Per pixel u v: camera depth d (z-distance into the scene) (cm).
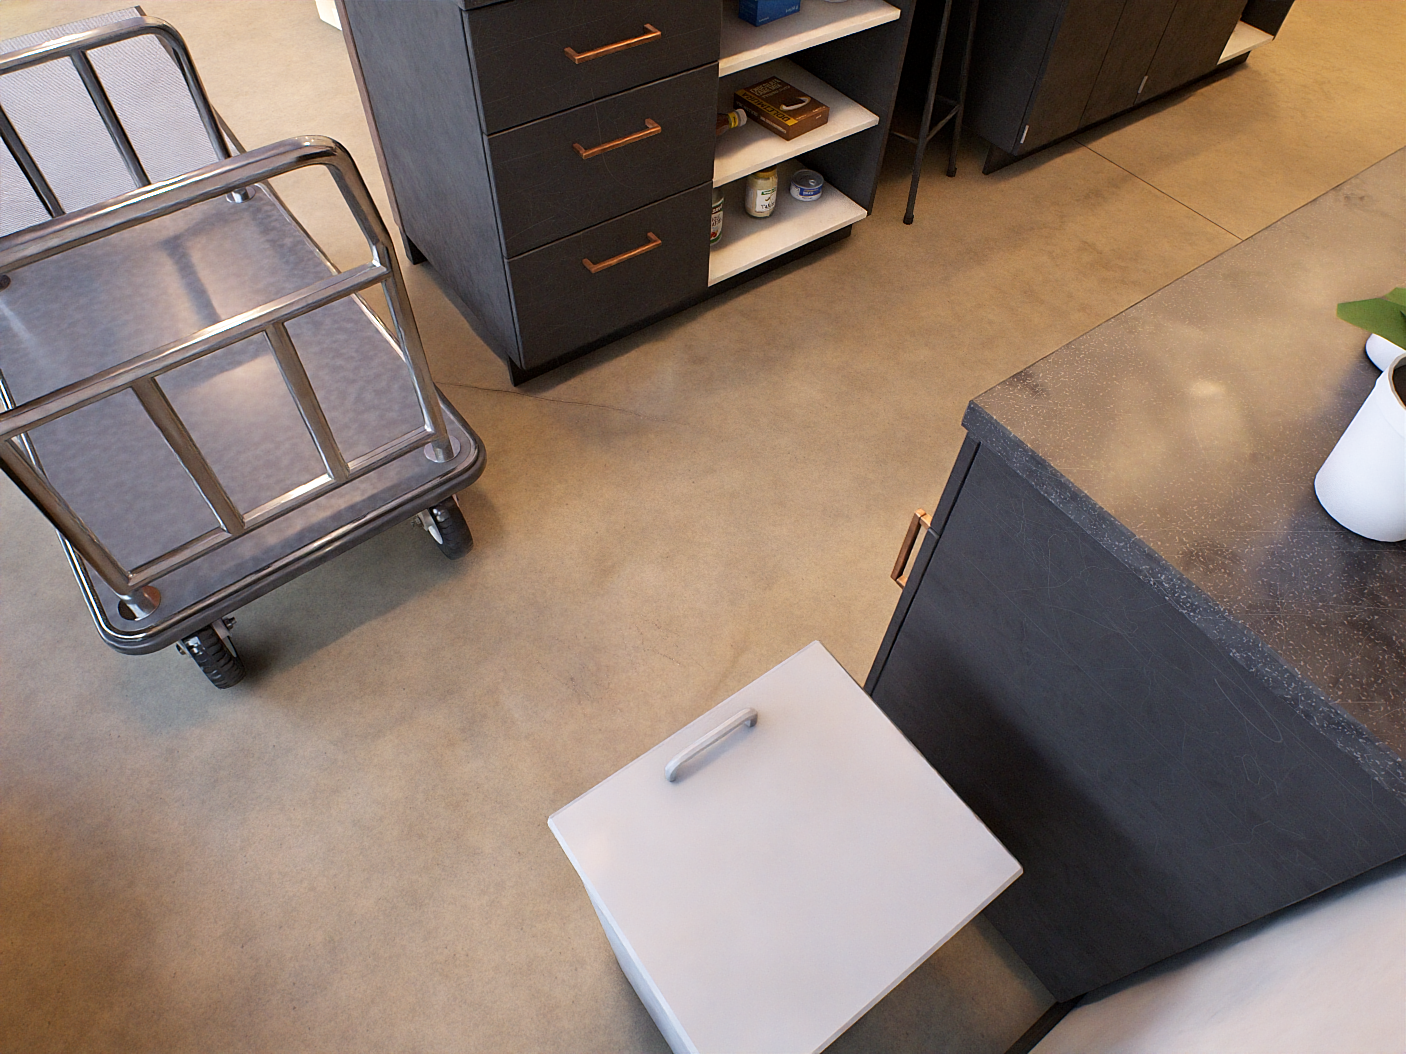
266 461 152.7
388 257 121.3
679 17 155.7
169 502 146.9
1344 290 93.1
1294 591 69.8
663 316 220.3
